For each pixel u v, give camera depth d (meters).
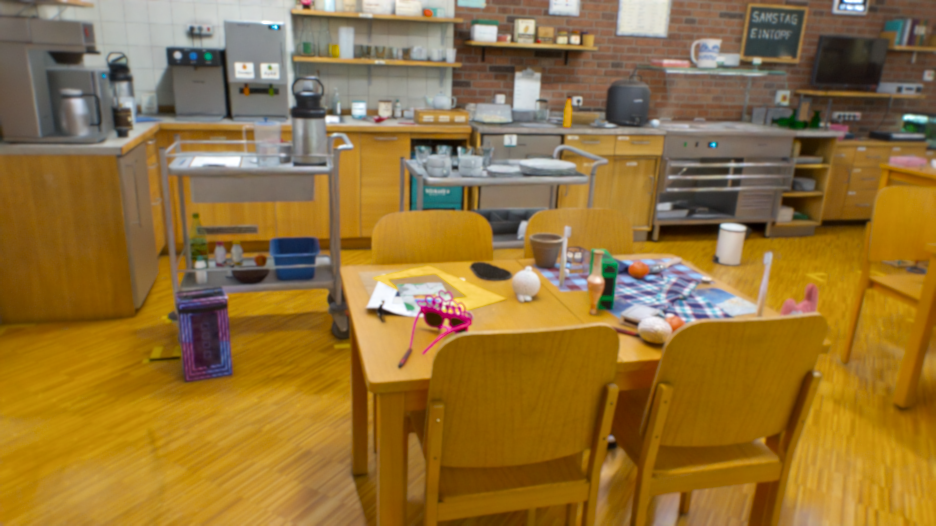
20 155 3.173
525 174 3.221
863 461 2.532
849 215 6.115
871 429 2.757
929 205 3.214
